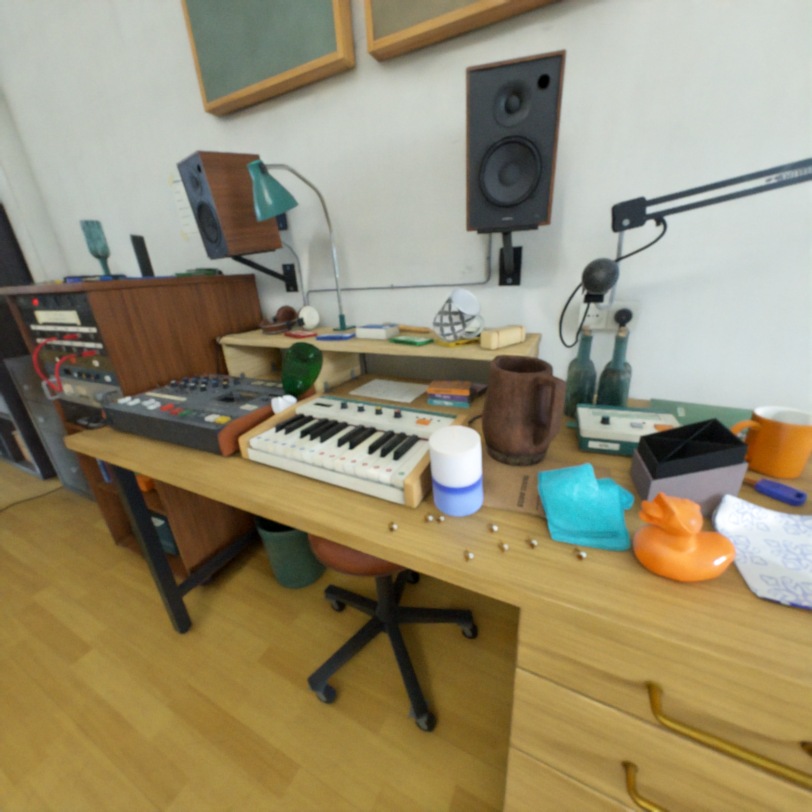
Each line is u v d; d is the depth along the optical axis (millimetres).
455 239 1014
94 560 1517
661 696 392
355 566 775
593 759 473
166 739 911
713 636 346
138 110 1373
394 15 839
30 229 1858
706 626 355
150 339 1061
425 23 816
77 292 973
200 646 1136
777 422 552
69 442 880
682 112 729
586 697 444
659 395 921
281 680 1028
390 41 859
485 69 621
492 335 786
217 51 1071
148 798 808
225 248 1066
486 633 1124
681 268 814
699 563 389
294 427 738
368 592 1291
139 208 1562
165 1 1163
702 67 696
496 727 896
